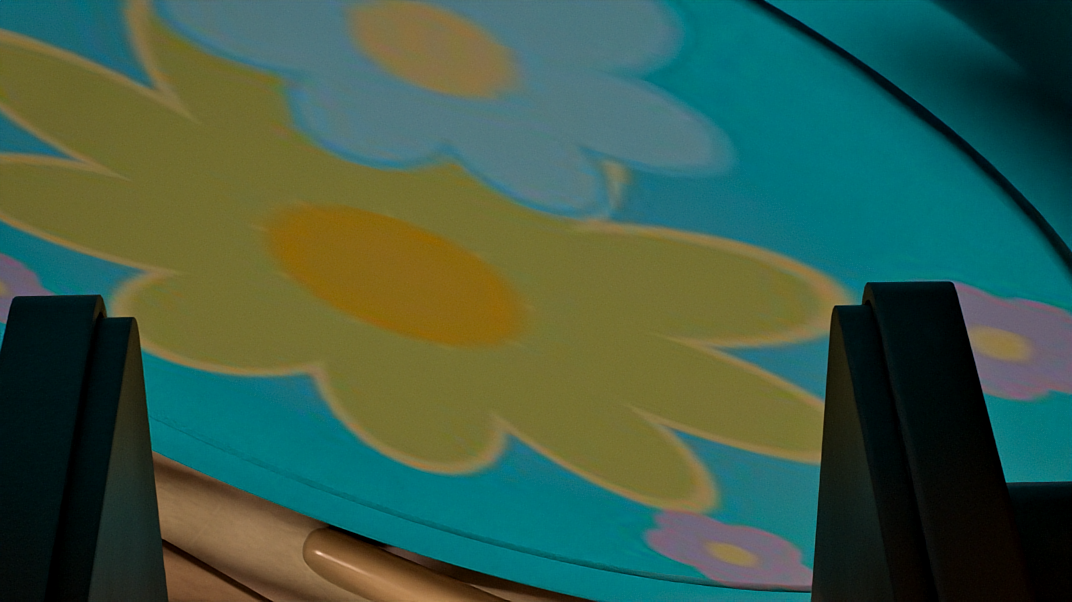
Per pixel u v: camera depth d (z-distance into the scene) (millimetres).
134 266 234
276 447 264
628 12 172
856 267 194
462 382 235
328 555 523
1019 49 163
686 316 210
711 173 188
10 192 227
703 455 234
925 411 156
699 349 215
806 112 177
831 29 167
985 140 173
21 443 153
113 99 205
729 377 218
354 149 201
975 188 179
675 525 251
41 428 154
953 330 163
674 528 252
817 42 168
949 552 147
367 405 247
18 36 201
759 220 192
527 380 231
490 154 195
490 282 215
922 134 175
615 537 259
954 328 163
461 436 247
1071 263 184
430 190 203
